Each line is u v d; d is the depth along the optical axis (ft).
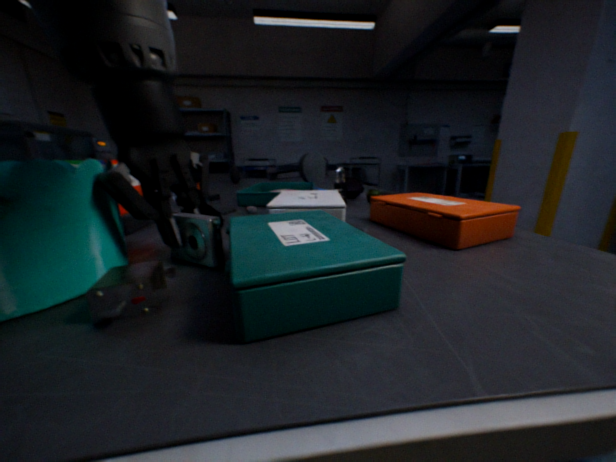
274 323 0.581
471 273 0.911
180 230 1.030
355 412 0.418
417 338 0.587
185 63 13.241
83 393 0.465
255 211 2.011
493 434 0.410
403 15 10.777
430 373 0.491
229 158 13.863
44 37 11.886
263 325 0.573
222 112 13.788
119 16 0.683
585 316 0.665
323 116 15.252
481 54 14.200
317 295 0.599
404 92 15.487
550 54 5.175
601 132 4.956
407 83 15.210
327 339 0.589
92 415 0.424
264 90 14.483
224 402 0.438
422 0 9.405
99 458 0.372
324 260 0.624
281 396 0.448
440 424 0.412
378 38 13.404
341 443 0.385
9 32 10.174
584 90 4.690
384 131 15.963
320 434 0.398
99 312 0.653
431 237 1.240
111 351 0.563
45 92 11.734
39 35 11.646
